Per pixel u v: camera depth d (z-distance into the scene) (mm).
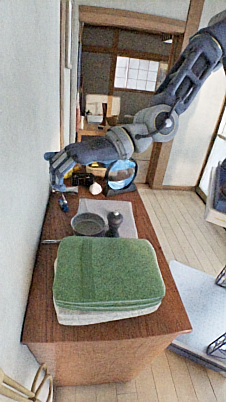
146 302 418
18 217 437
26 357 440
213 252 1783
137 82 5203
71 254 489
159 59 4830
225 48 342
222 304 1152
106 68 4891
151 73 5082
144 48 4659
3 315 321
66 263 464
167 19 1575
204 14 1563
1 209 335
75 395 851
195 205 2444
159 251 671
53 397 792
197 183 2702
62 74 1066
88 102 5377
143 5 1507
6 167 355
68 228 731
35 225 614
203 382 919
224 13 347
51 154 358
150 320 467
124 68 4993
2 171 336
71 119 2072
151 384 913
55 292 404
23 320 440
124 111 5610
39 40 519
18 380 366
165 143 2311
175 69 383
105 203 876
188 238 1929
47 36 622
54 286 415
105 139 355
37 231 643
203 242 1892
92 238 544
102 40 4486
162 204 2400
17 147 414
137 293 414
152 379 933
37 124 593
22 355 410
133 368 710
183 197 2581
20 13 343
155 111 337
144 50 4687
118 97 5364
